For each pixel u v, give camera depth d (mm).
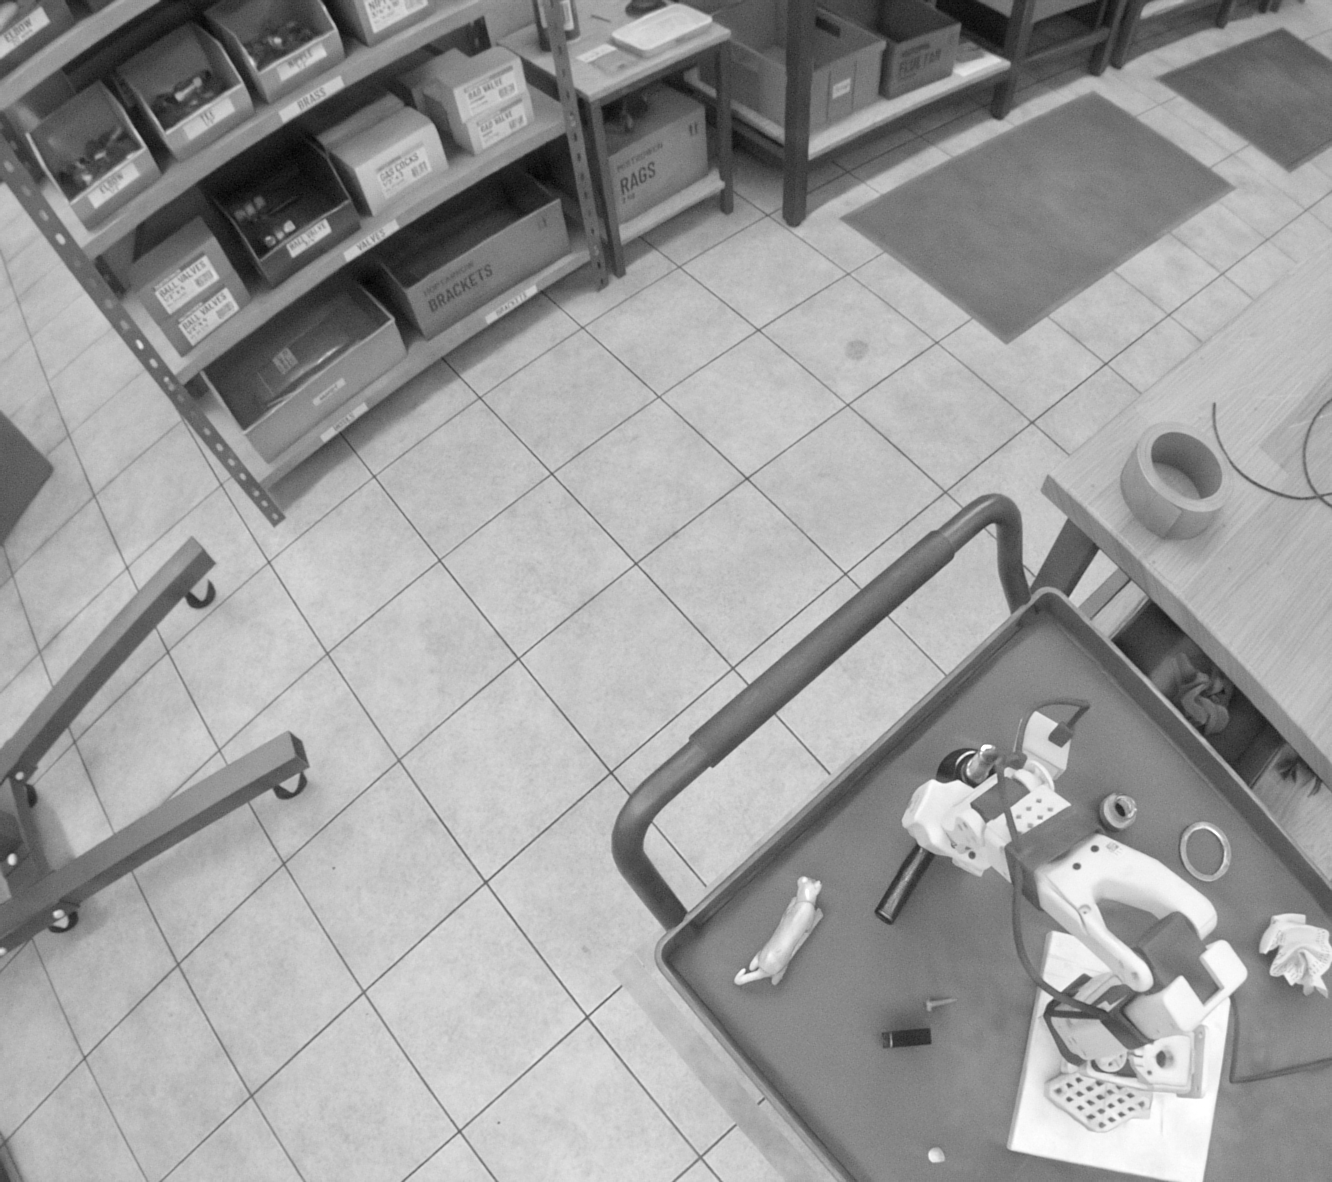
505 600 1653
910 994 654
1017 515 647
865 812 696
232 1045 1398
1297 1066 632
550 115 1459
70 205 927
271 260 1268
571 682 1601
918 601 1651
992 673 732
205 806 1376
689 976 658
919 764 708
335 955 1450
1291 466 786
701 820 1524
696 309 1881
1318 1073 629
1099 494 768
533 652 1620
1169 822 693
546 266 1759
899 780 704
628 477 1737
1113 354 1856
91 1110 1351
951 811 553
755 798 1536
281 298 1330
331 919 1469
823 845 688
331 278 1665
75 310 1982
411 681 1604
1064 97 2197
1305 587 743
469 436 1775
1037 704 548
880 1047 642
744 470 1740
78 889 1337
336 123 1325
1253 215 2054
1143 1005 418
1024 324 1873
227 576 1682
